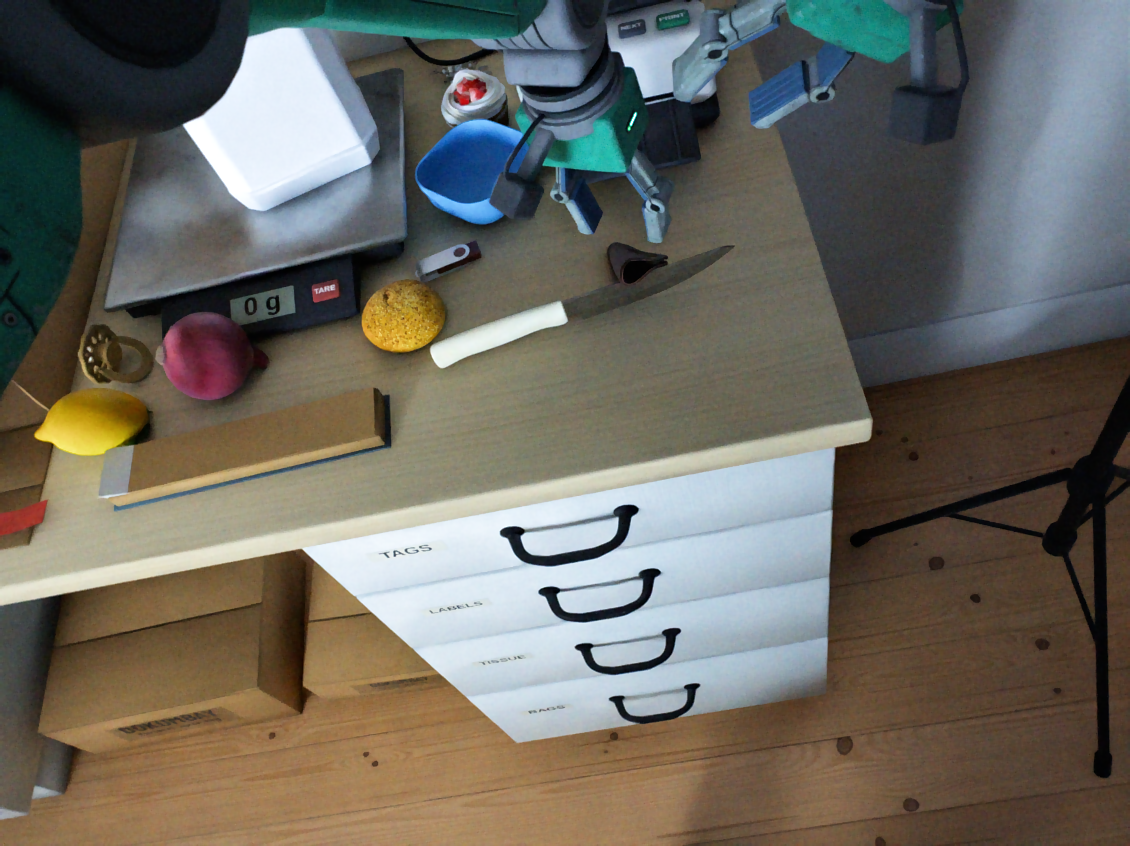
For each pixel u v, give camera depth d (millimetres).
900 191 1339
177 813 1576
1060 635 1430
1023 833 1306
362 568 846
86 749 1626
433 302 819
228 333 804
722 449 714
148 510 799
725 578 946
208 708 1537
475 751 1525
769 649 1143
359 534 768
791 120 1214
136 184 973
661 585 945
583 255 846
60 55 243
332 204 892
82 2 246
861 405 708
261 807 1551
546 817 1449
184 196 946
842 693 1453
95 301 952
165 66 271
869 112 1215
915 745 1393
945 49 1146
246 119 827
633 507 795
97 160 1019
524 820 1453
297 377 841
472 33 468
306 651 1572
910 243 1433
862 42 481
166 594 1617
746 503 813
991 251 1467
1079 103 1236
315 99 837
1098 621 1203
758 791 1405
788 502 819
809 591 997
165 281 885
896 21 466
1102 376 1636
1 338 240
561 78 582
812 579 978
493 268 861
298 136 858
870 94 1191
